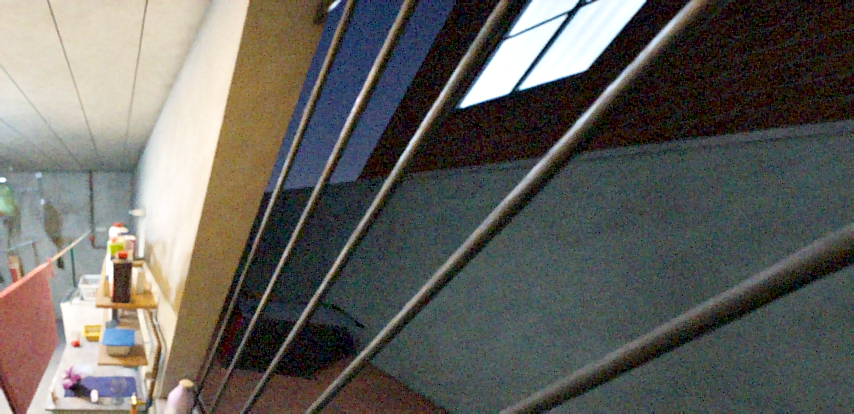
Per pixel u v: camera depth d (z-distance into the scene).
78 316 2.582
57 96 0.966
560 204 1.740
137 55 0.709
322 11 0.365
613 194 1.555
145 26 0.597
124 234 0.985
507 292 1.967
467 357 2.181
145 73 0.802
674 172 1.387
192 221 0.622
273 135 0.472
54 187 2.882
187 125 0.683
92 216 3.080
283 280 4.574
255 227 5.522
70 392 1.395
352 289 3.246
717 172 1.287
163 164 1.022
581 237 1.659
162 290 0.990
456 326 2.255
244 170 0.509
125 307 0.852
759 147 1.204
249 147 0.485
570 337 1.692
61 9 0.547
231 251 0.619
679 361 1.365
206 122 0.538
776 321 1.167
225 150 0.488
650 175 1.449
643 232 1.465
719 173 1.283
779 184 1.167
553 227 1.766
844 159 1.063
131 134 1.447
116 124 1.279
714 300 0.119
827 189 1.088
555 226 1.758
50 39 0.644
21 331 0.506
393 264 2.775
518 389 1.904
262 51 0.404
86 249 3.353
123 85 0.879
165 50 0.686
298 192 4.242
